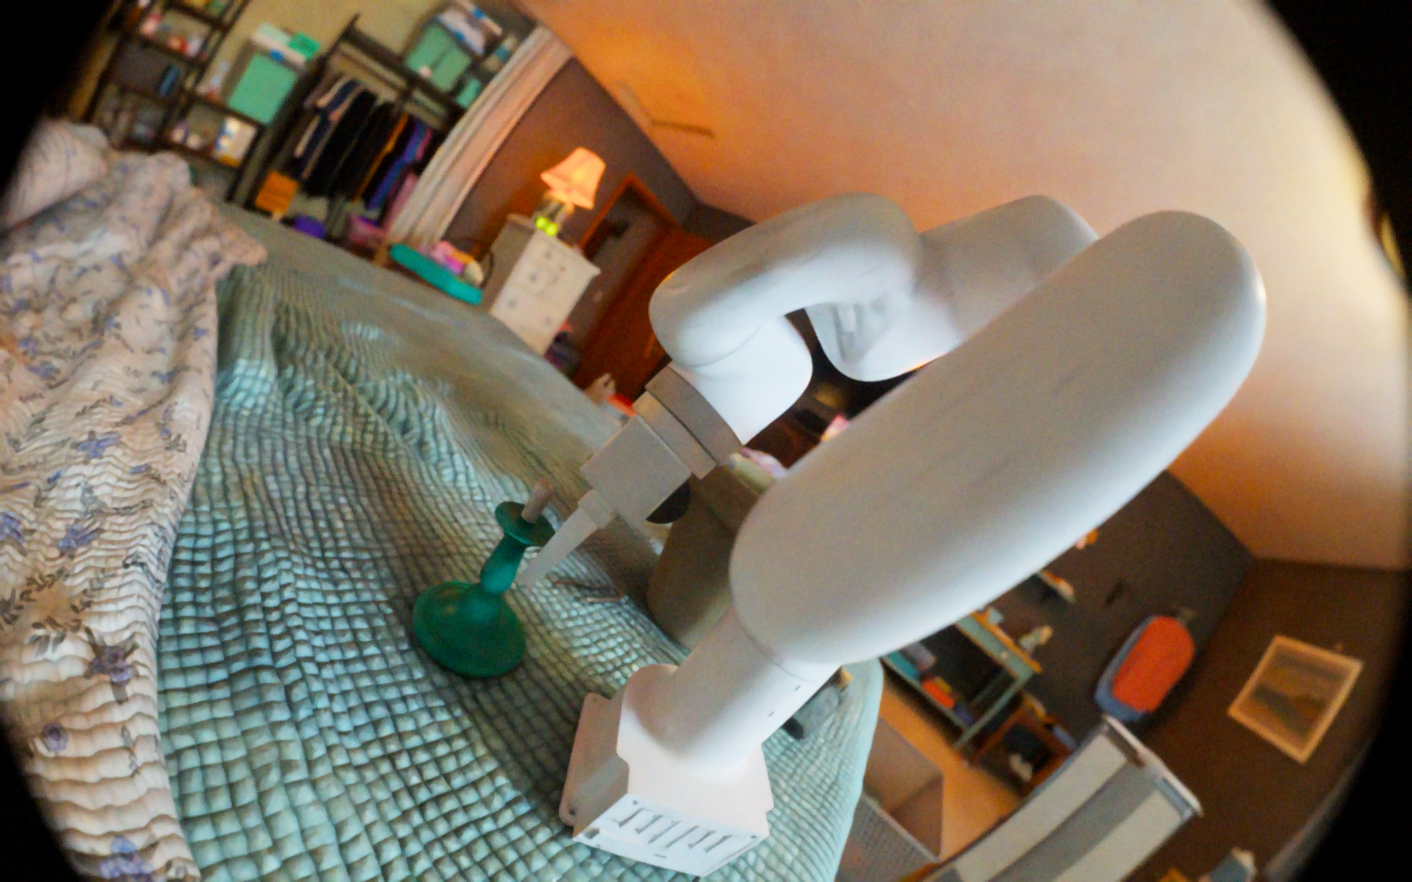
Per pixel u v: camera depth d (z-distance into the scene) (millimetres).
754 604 150
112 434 138
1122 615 2034
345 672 216
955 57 966
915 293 213
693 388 270
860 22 1065
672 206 3906
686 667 269
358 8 1432
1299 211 338
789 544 142
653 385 282
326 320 616
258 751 131
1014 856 688
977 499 111
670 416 270
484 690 286
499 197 2713
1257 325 68
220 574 189
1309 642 736
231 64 1081
